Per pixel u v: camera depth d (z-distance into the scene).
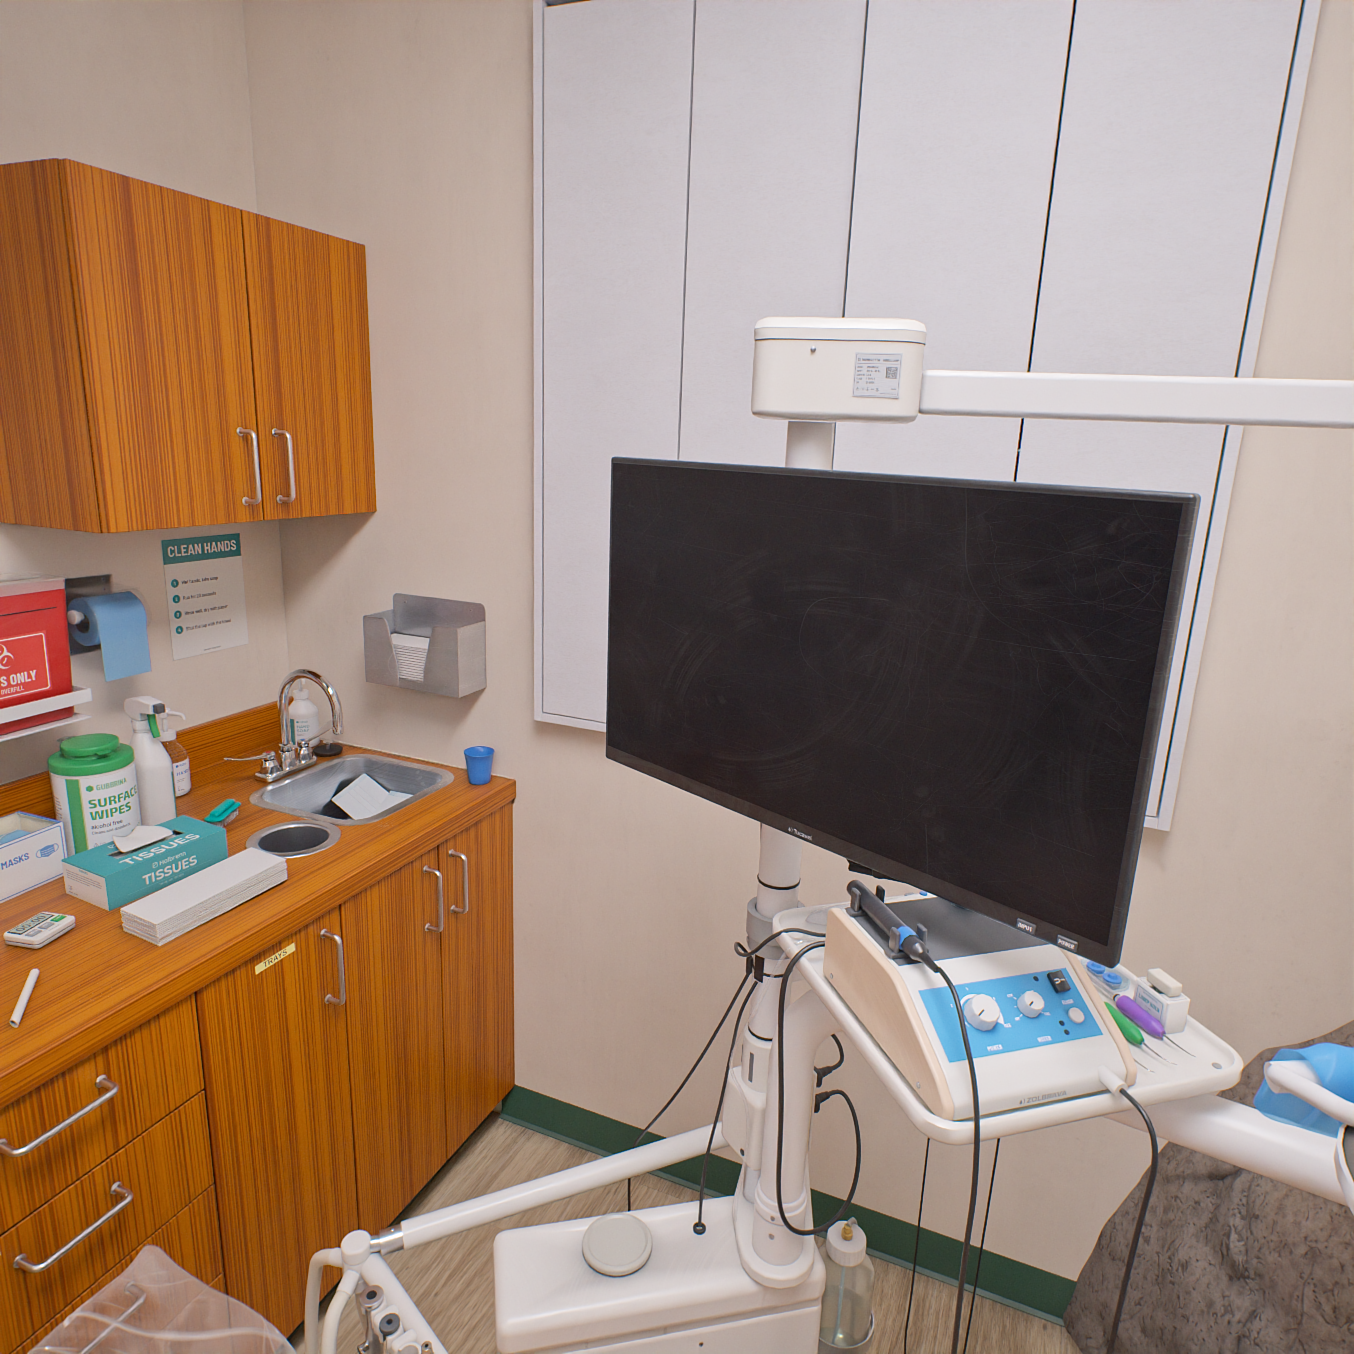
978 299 1.451
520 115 1.743
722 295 1.615
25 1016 1.198
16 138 1.573
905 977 0.785
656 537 1.001
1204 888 1.557
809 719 0.883
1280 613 1.428
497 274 1.833
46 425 1.505
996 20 1.361
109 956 1.339
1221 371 1.350
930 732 0.789
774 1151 1.050
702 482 0.939
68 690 1.664
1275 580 1.421
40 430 1.513
